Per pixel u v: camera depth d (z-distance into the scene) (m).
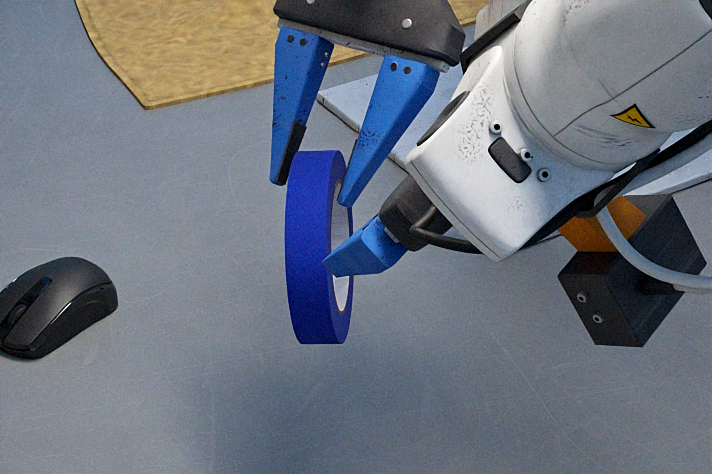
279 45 1.030
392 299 1.291
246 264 1.335
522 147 0.760
